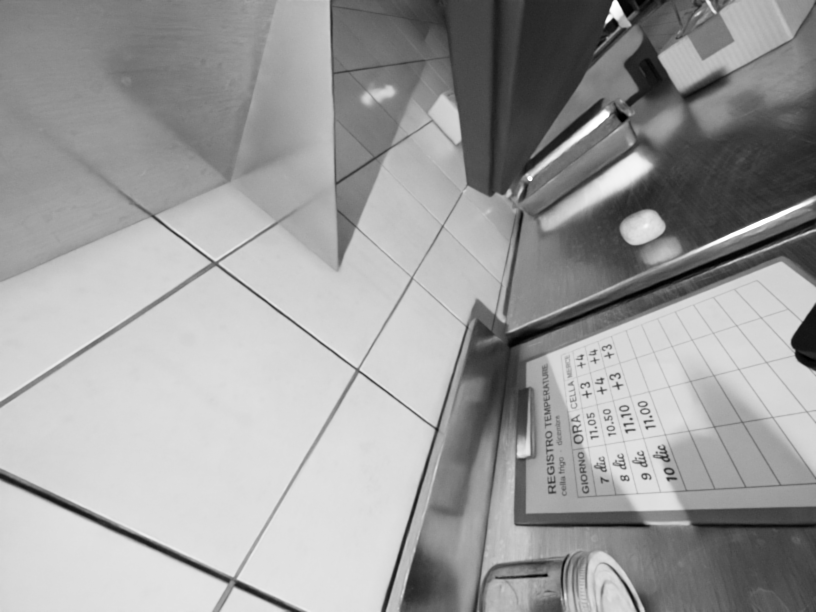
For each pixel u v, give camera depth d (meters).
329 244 0.379
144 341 0.250
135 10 0.161
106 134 0.198
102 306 0.243
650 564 0.219
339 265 0.417
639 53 0.902
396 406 0.373
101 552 0.190
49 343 0.216
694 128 0.528
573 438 0.325
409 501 0.329
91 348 0.229
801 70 0.422
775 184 0.331
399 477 0.334
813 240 0.283
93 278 0.248
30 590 0.170
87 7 0.145
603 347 0.376
